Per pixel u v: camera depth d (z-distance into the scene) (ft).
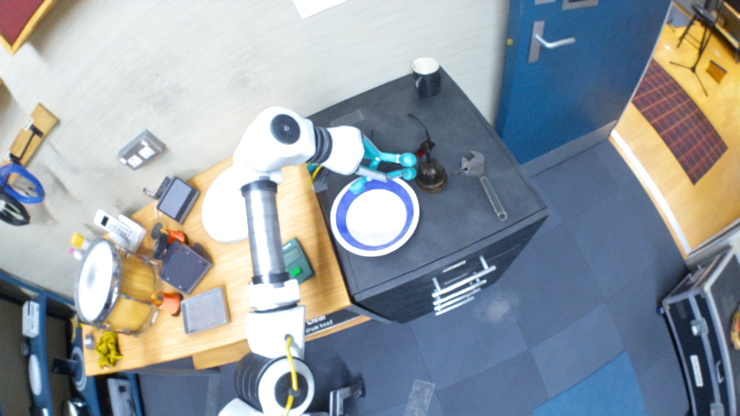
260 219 1.399
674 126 4.622
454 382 4.089
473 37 2.864
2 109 1.281
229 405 1.137
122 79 1.933
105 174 2.631
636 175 4.569
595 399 3.223
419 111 2.748
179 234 2.734
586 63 2.851
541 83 2.982
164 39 1.855
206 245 2.694
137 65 1.911
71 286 4.051
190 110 2.537
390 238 2.144
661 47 5.674
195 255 2.397
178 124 2.603
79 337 4.367
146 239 2.977
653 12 2.168
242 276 2.449
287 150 1.293
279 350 1.231
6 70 1.079
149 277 2.524
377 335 4.729
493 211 2.165
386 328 4.746
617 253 4.143
